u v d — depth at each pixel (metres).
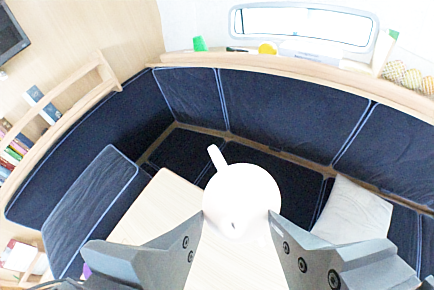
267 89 0.579
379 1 0.295
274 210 0.119
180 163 0.926
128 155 0.886
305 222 0.611
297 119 0.605
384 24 0.336
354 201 0.523
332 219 0.518
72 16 0.380
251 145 1.058
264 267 0.314
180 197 0.468
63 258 0.338
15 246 0.339
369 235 0.424
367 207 0.492
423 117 0.260
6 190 0.266
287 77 0.497
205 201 0.114
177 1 0.649
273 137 0.774
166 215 0.436
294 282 0.063
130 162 0.584
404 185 0.466
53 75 0.427
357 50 0.458
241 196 0.106
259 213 0.108
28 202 0.398
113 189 0.501
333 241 0.485
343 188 0.583
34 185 0.422
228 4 0.584
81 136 0.594
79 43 0.467
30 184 0.405
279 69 0.463
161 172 0.540
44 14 0.279
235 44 0.712
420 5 0.203
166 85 0.844
